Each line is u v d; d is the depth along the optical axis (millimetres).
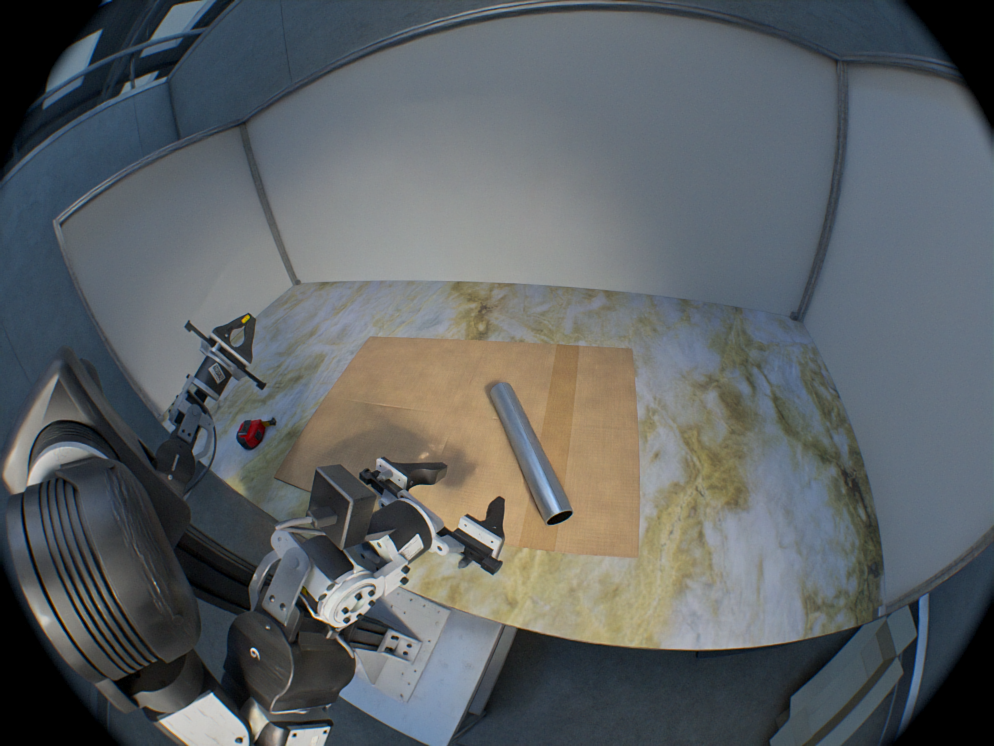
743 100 427
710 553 350
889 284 313
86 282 368
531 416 567
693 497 417
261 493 487
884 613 149
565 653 820
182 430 319
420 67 574
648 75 473
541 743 573
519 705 692
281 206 956
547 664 797
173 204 606
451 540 279
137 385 578
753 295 709
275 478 511
